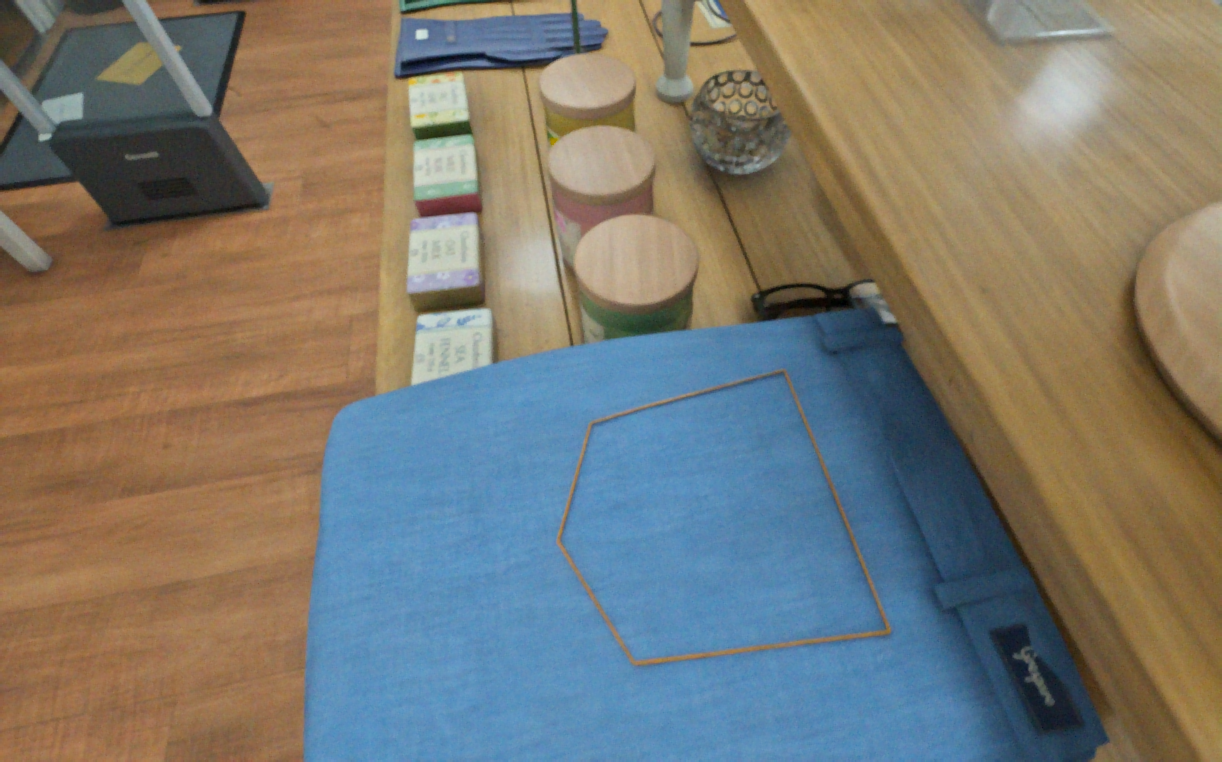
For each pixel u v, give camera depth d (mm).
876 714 263
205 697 1062
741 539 305
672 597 291
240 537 1220
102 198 1642
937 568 299
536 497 325
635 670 274
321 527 321
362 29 2300
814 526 308
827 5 351
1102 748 360
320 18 2345
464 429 348
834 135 284
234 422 1365
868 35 333
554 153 503
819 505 314
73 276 1608
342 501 324
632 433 341
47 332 1505
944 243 245
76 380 1427
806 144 307
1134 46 326
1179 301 207
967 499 317
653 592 292
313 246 1669
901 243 245
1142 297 219
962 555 300
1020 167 271
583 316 467
